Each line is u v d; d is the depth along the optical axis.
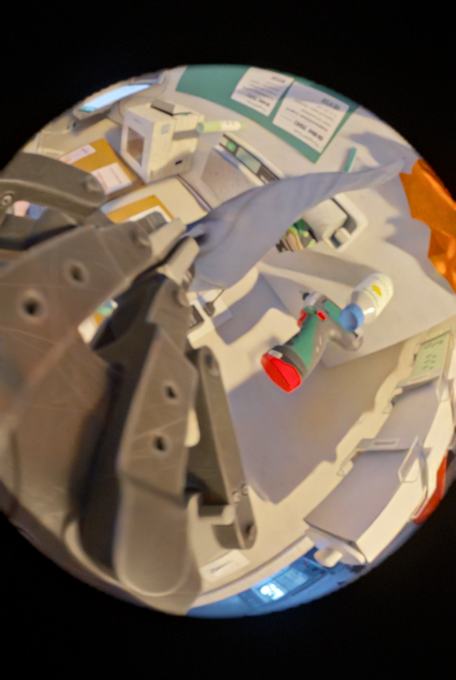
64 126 0.641
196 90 0.302
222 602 1.766
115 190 0.542
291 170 0.335
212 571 0.344
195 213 0.584
